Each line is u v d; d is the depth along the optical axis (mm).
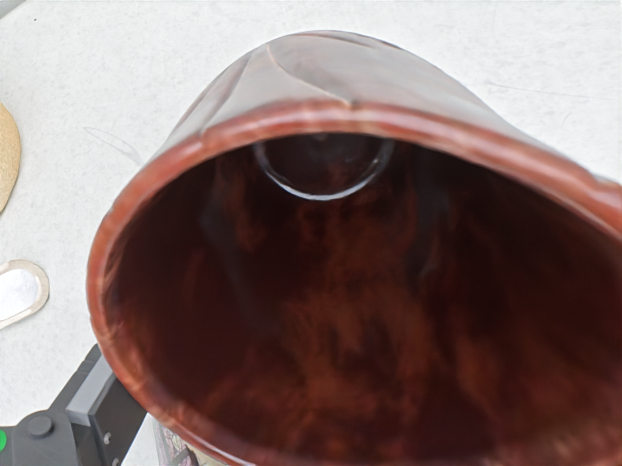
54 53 240
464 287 77
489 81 134
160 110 200
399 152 124
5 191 216
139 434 164
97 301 81
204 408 94
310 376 98
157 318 98
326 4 174
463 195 84
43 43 246
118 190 199
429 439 66
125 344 90
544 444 51
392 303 99
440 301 83
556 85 125
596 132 117
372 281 112
